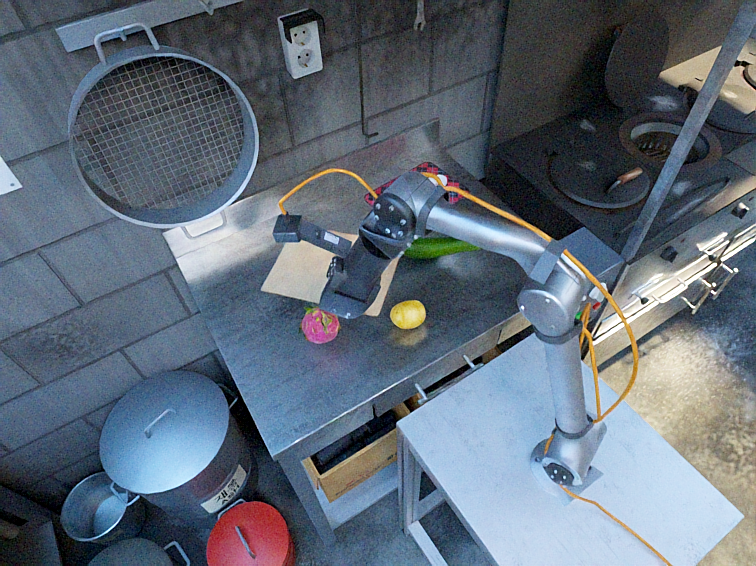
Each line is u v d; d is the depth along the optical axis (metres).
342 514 1.513
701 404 1.844
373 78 1.232
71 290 1.178
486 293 1.137
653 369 1.939
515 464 0.931
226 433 1.371
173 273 1.306
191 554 1.607
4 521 1.497
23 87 0.860
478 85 1.436
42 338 1.223
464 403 1.009
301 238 0.826
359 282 0.831
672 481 0.900
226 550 1.393
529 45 1.351
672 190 1.410
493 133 1.518
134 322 1.346
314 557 1.589
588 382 1.025
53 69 0.866
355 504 1.529
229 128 1.118
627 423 0.969
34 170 0.959
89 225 1.094
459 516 0.915
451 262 1.196
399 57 1.231
